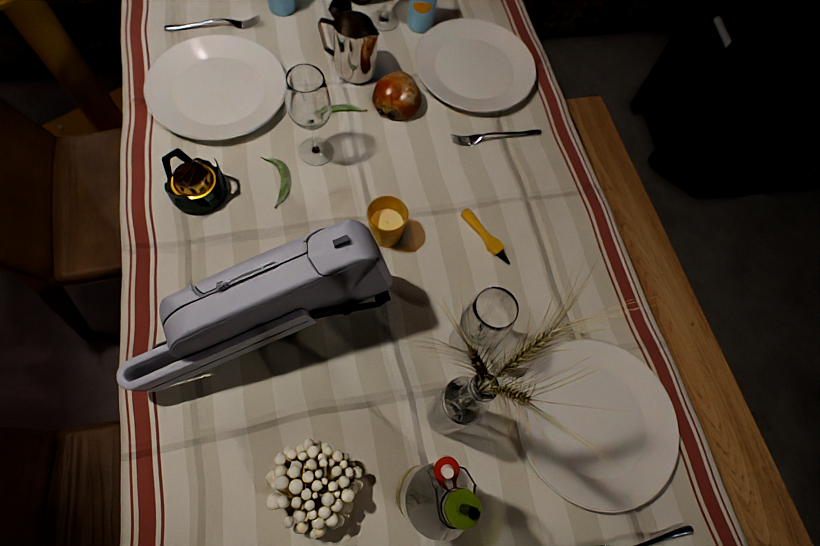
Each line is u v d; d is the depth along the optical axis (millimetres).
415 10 1004
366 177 898
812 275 1826
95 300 1505
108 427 959
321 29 930
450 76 1006
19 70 1755
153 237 805
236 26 1000
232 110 915
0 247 948
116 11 1662
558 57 2129
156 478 670
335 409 733
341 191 881
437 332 797
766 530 1021
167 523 652
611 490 717
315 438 714
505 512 703
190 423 703
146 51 950
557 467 722
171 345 604
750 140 1572
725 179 1771
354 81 967
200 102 914
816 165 1782
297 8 1045
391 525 680
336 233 600
